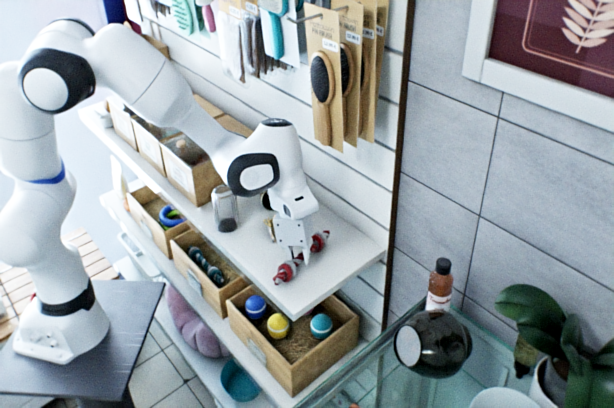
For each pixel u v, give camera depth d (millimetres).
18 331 1280
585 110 775
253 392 1754
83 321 1215
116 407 1384
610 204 820
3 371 1200
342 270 1219
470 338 1010
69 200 1128
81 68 870
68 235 2128
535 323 817
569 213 880
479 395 839
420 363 936
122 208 2038
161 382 2111
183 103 976
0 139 949
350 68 997
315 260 1249
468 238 1080
